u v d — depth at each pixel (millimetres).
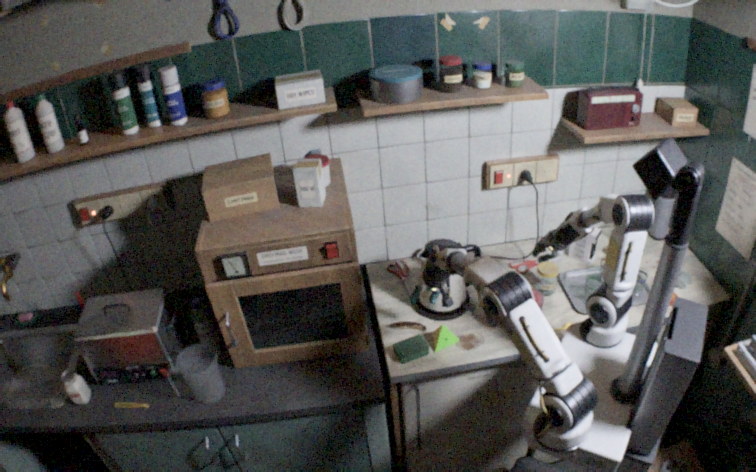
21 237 1638
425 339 1606
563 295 1710
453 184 1800
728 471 1591
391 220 1847
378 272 1894
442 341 1557
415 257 1949
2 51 1257
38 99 1295
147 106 1386
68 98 1404
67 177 1550
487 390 1670
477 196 1842
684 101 1638
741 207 1488
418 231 1891
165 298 1522
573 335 1353
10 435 1654
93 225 1670
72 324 1753
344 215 1391
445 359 1532
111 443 1458
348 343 1551
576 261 1851
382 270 1901
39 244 1669
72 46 1314
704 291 1639
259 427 1479
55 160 1344
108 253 1744
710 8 1409
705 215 1712
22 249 1667
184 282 1867
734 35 1333
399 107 1418
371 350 1586
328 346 1546
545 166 1767
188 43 1383
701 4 1451
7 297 1524
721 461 1646
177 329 1588
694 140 1703
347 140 1652
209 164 1622
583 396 1011
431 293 1539
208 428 1456
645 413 1052
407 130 1661
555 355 1036
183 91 1474
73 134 1475
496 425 1805
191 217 1722
